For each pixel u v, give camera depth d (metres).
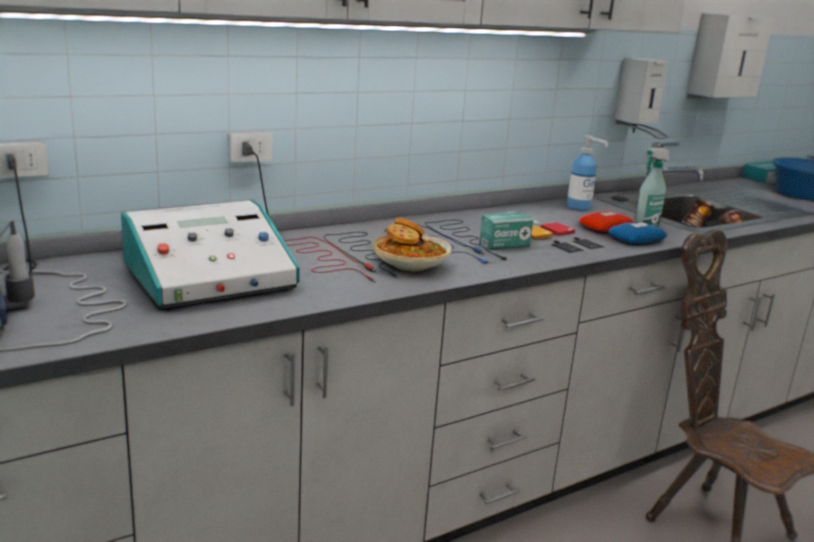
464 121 2.528
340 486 1.974
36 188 1.892
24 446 1.491
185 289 1.685
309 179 2.291
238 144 2.089
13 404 1.453
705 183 3.266
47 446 1.516
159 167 2.038
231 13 1.670
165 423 1.641
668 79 2.992
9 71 1.778
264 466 1.821
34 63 1.800
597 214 2.497
